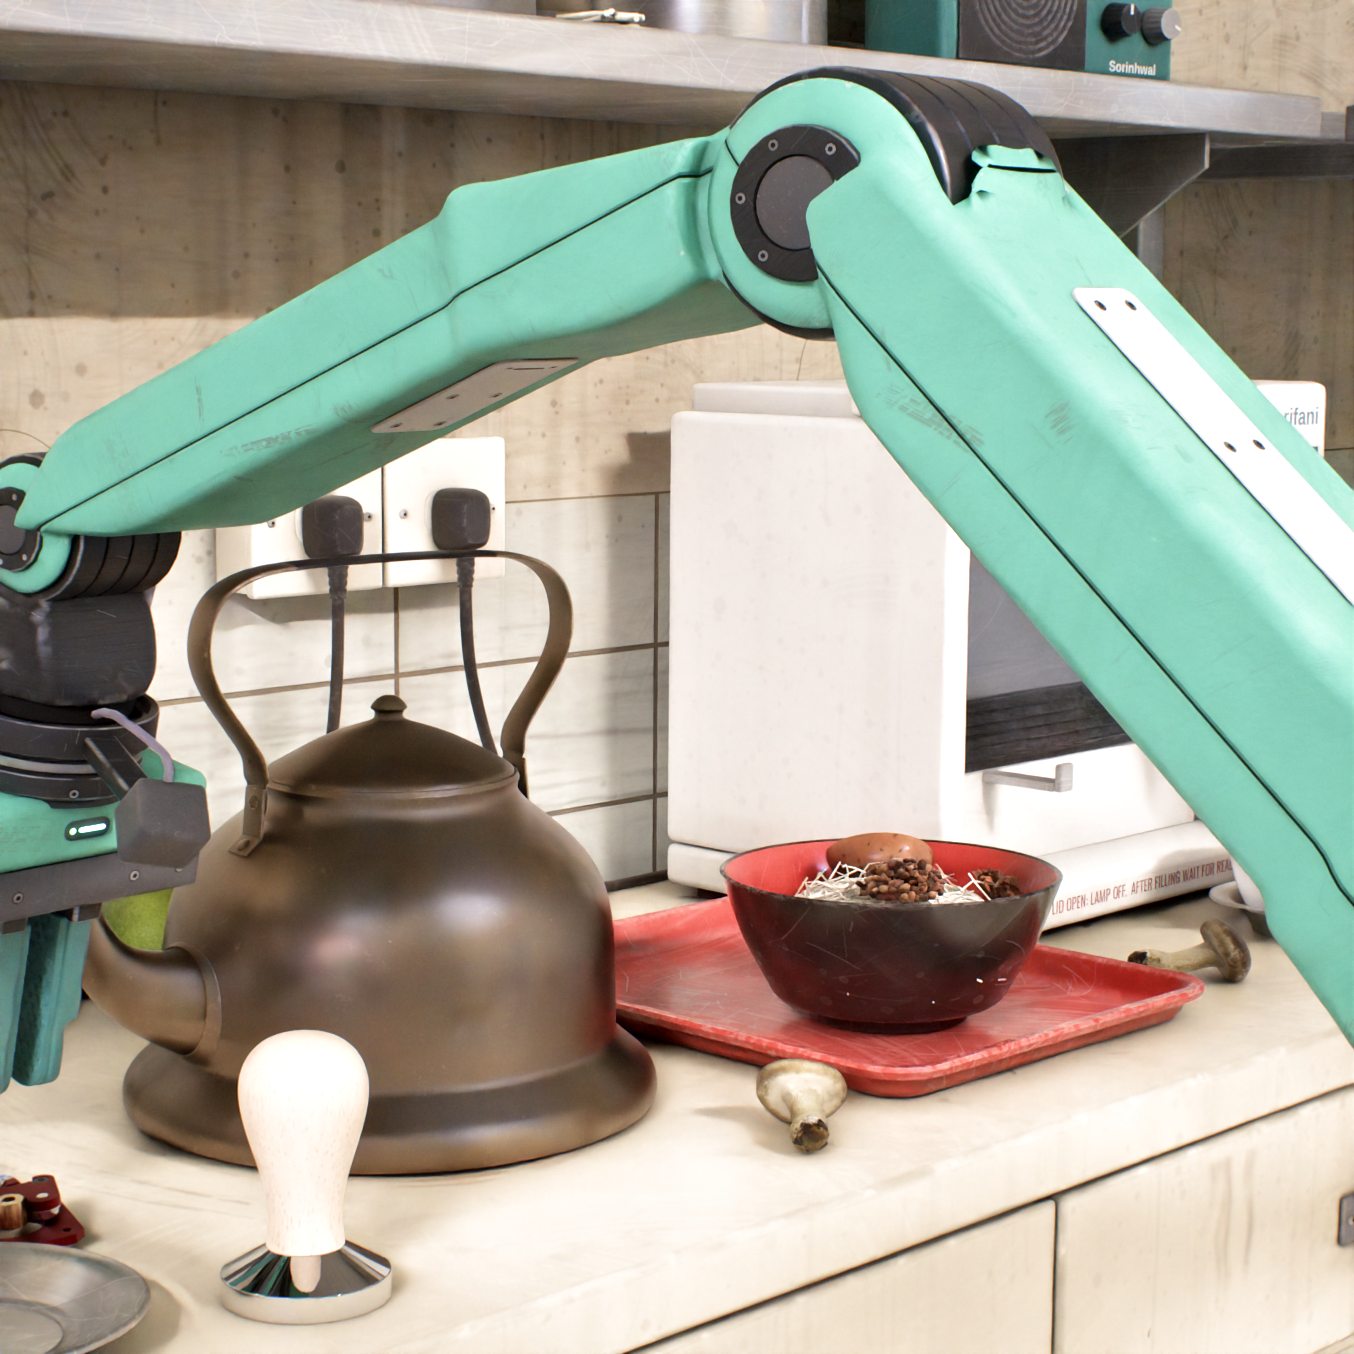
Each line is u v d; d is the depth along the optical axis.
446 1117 1.110
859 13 1.746
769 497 1.539
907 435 0.698
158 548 0.952
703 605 1.581
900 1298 1.120
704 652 1.584
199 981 1.123
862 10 1.748
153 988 1.112
